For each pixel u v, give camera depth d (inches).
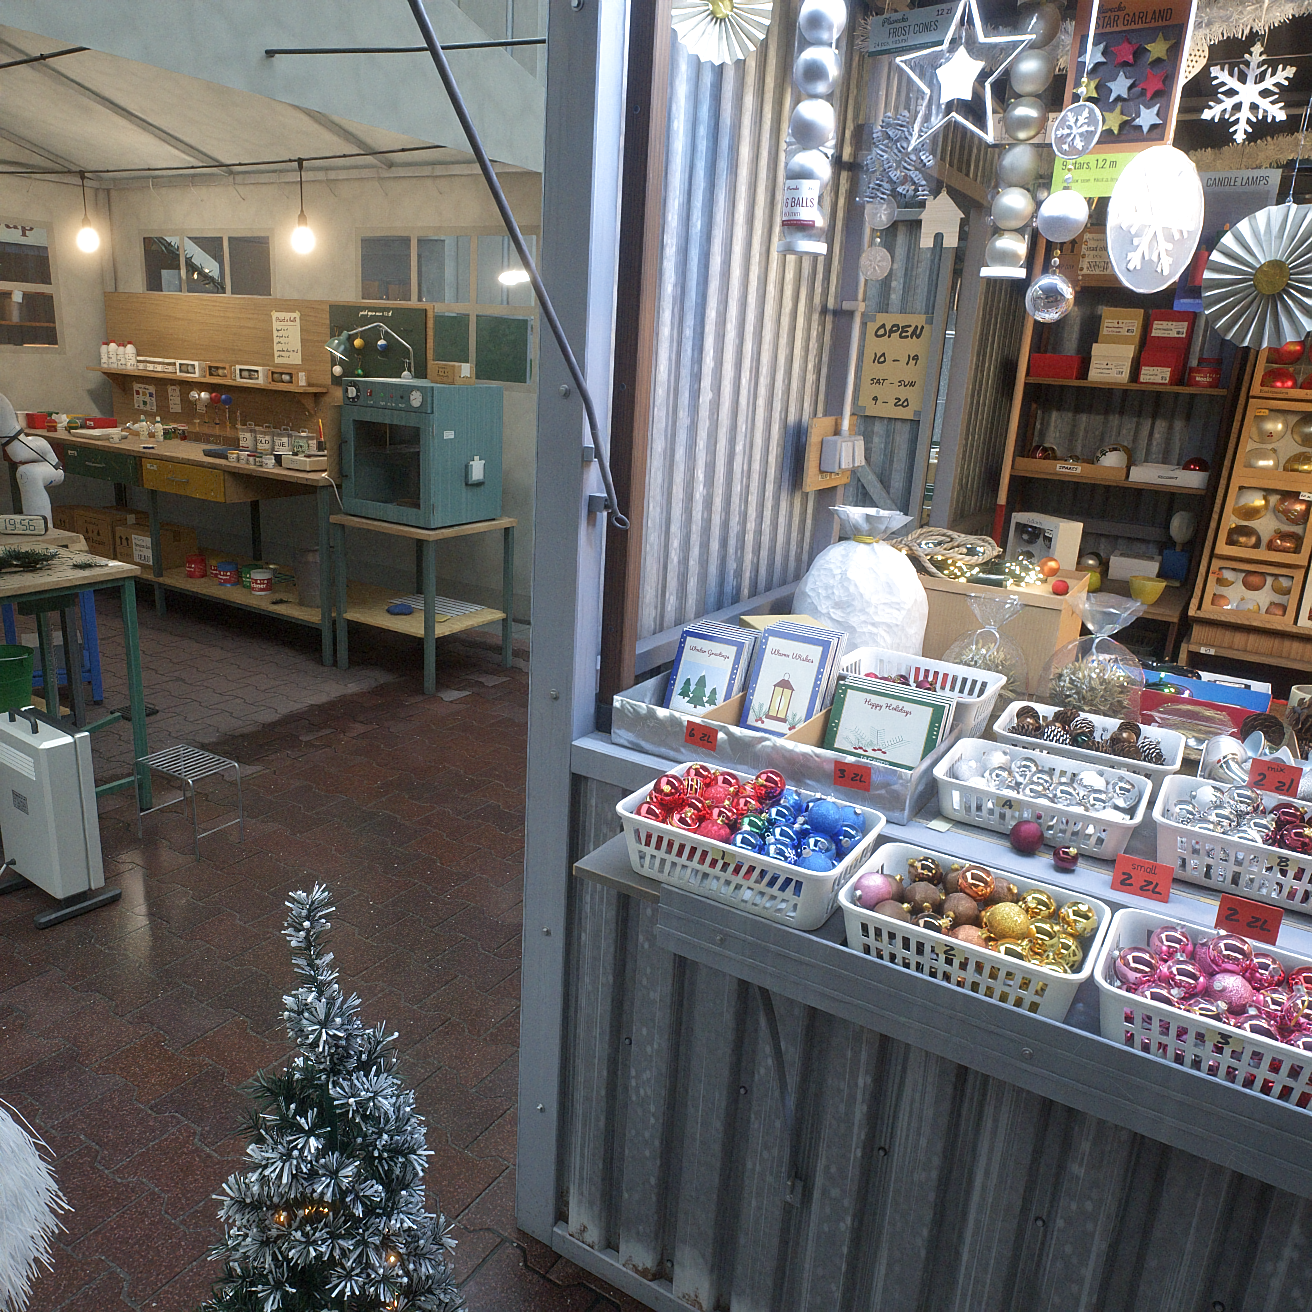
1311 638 112.20
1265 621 112.44
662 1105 63.98
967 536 85.37
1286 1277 46.47
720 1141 62.11
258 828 130.03
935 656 78.35
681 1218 65.14
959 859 47.13
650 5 51.91
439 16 139.41
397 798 140.81
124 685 177.57
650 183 54.19
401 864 123.35
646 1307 68.36
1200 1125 36.27
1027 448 146.54
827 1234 59.41
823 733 61.67
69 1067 86.98
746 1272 63.25
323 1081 49.52
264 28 118.19
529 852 65.32
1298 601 115.34
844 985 42.65
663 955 61.38
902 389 123.73
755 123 71.08
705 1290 65.39
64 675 164.21
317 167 212.70
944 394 313.34
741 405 78.57
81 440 218.30
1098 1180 50.17
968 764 55.19
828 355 89.92
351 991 99.19
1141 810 50.34
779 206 76.92
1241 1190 47.38
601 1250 70.02
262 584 207.03
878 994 41.90
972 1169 53.87
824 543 94.24
